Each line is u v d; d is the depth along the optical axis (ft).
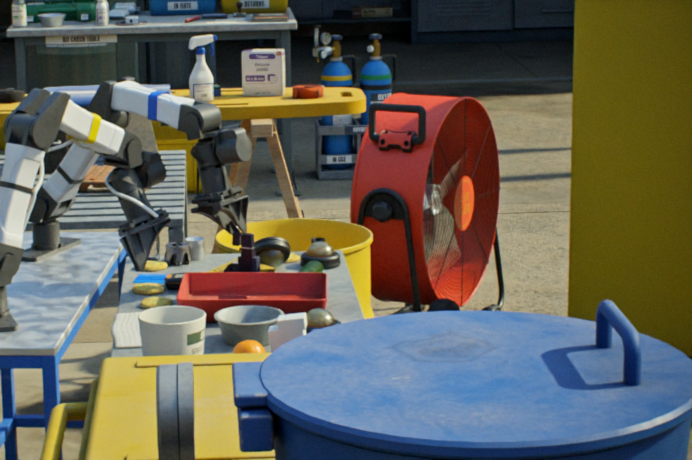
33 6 26.043
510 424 3.914
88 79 30.201
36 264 13.300
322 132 26.803
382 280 18.167
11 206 11.777
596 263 17.471
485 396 4.102
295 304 11.958
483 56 39.545
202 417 8.076
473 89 35.107
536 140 29.659
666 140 16.788
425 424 3.927
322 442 4.014
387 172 17.780
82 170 13.303
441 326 4.661
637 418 3.932
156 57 36.140
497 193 19.419
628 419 3.927
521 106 33.008
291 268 13.447
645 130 16.913
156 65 36.175
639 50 16.827
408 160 17.724
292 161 28.408
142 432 7.900
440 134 19.463
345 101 20.472
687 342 16.964
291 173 25.913
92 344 18.897
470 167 19.506
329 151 27.007
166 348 10.898
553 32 41.854
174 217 15.229
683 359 4.337
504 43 41.592
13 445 14.613
